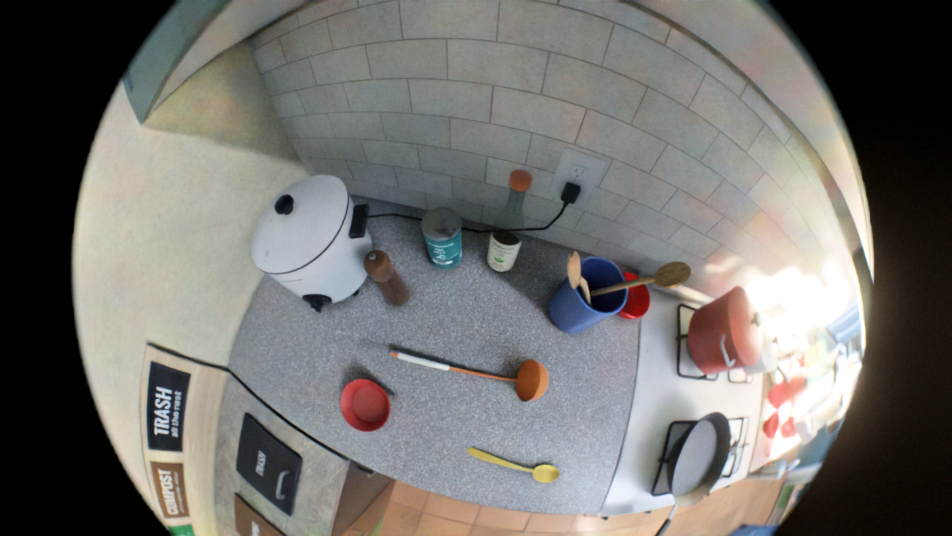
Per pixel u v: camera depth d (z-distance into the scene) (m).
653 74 0.204
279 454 0.350
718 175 0.271
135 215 0.124
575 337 0.511
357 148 0.510
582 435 0.413
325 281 0.431
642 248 0.520
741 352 0.294
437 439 0.412
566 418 0.432
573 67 0.250
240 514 0.207
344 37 0.257
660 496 0.302
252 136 0.387
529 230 0.558
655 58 0.182
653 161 0.326
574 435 0.414
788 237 0.233
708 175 0.285
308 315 0.513
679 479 0.295
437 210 0.492
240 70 0.249
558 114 0.328
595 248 0.587
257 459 0.327
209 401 0.333
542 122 0.351
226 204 0.382
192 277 0.316
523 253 0.603
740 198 0.273
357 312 0.524
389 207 0.660
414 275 0.569
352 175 0.607
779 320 0.450
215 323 0.399
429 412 0.437
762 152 0.174
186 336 0.297
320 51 0.279
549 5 0.177
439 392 0.456
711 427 0.344
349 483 0.396
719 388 0.429
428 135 0.439
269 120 0.416
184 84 0.125
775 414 0.283
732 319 0.328
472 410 0.441
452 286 0.560
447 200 0.604
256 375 0.430
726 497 0.607
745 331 0.303
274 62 0.286
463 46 0.265
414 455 0.393
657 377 0.467
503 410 0.442
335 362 0.470
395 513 0.893
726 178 0.264
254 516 0.225
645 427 0.412
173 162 0.192
